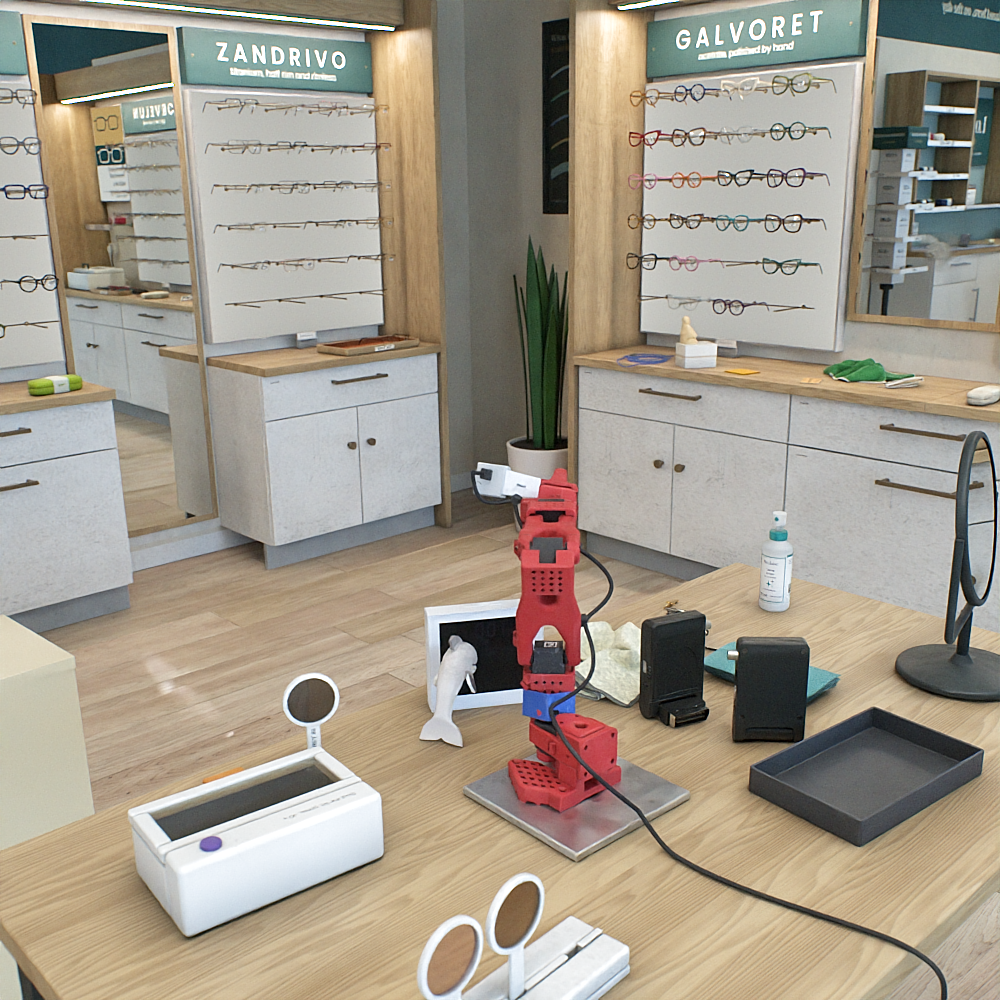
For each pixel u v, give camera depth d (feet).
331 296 14.023
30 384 11.021
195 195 12.829
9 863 3.306
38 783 6.102
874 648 4.708
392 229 14.422
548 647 3.636
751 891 3.085
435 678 4.039
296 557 13.642
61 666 6.056
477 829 3.435
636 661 4.412
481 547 14.087
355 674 10.457
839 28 11.020
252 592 12.656
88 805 6.351
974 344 10.834
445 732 3.956
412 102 13.622
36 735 6.039
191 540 13.879
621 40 12.475
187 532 13.767
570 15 11.987
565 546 3.469
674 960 2.838
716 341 12.772
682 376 11.857
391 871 3.232
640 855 3.286
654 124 12.878
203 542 14.001
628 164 12.965
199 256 13.056
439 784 3.699
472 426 16.723
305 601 12.345
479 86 15.128
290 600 12.384
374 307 14.793
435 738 3.971
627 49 12.569
